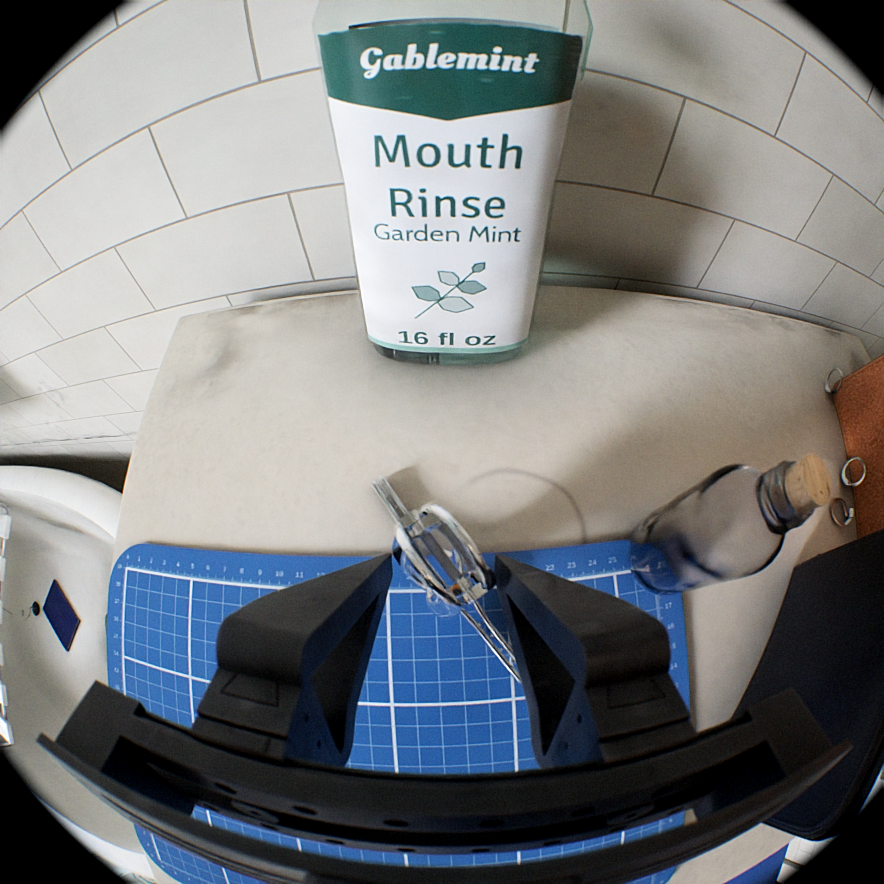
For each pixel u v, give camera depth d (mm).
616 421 198
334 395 202
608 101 145
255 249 228
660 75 122
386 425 195
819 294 253
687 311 240
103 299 228
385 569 128
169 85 102
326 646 73
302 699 59
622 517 175
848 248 192
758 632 146
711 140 153
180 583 152
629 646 63
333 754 70
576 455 189
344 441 191
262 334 222
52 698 498
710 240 227
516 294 160
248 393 203
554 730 82
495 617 153
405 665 144
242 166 168
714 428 198
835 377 225
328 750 68
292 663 60
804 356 231
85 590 687
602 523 174
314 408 199
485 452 189
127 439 458
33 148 81
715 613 153
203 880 70
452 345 188
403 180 109
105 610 674
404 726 131
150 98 104
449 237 131
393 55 68
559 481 183
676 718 50
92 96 80
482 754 126
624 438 194
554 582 102
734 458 190
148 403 200
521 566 120
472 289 154
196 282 242
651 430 196
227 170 168
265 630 64
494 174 106
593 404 202
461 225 126
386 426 195
